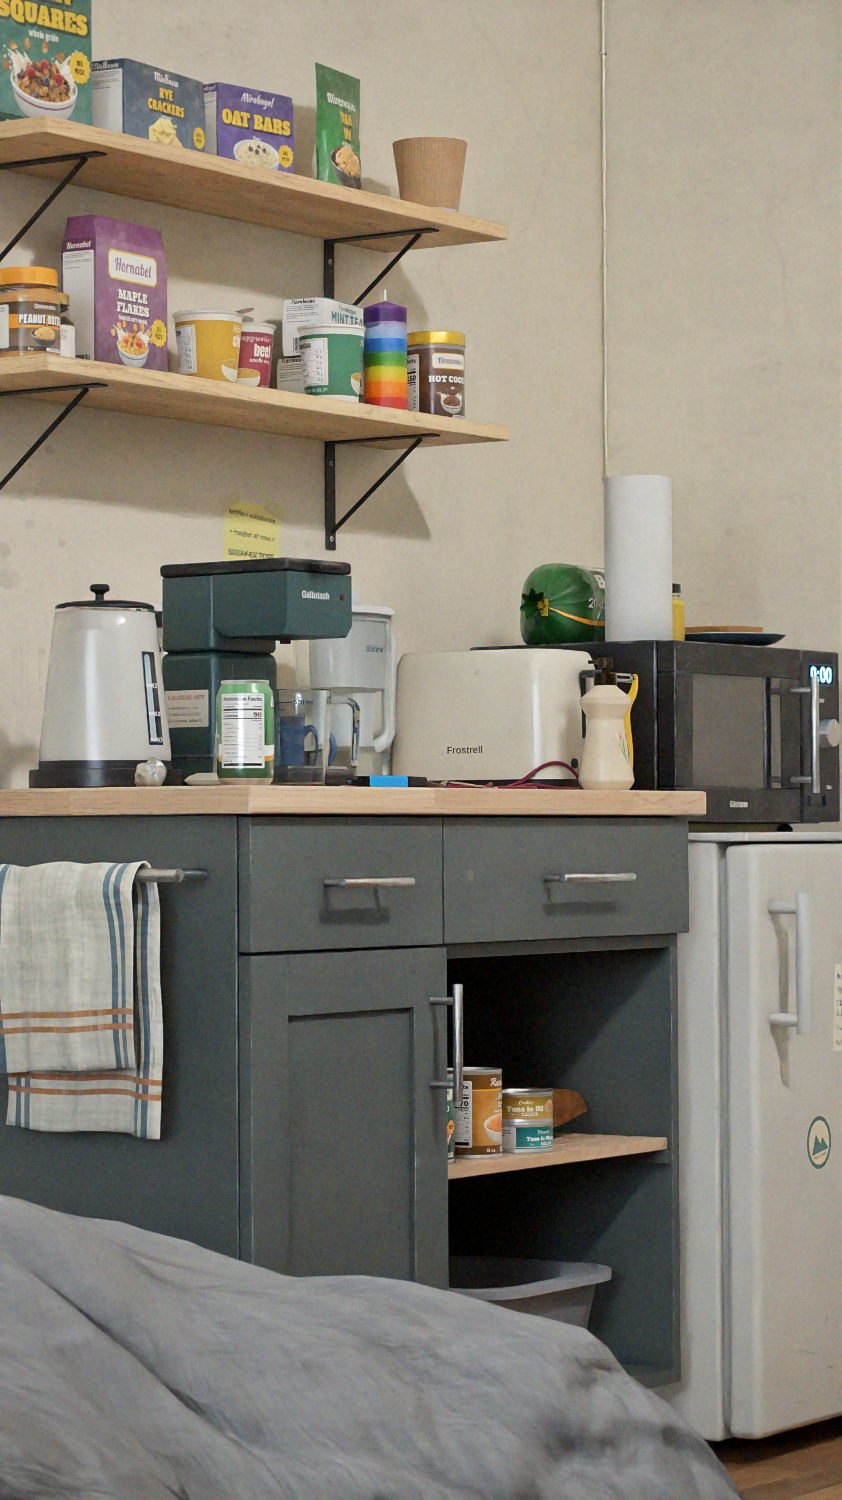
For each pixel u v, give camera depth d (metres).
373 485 5.275
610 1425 1.965
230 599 4.664
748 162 5.798
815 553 5.723
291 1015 4.364
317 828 4.412
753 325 5.788
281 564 4.615
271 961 4.333
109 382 4.616
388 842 4.530
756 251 5.787
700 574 5.833
